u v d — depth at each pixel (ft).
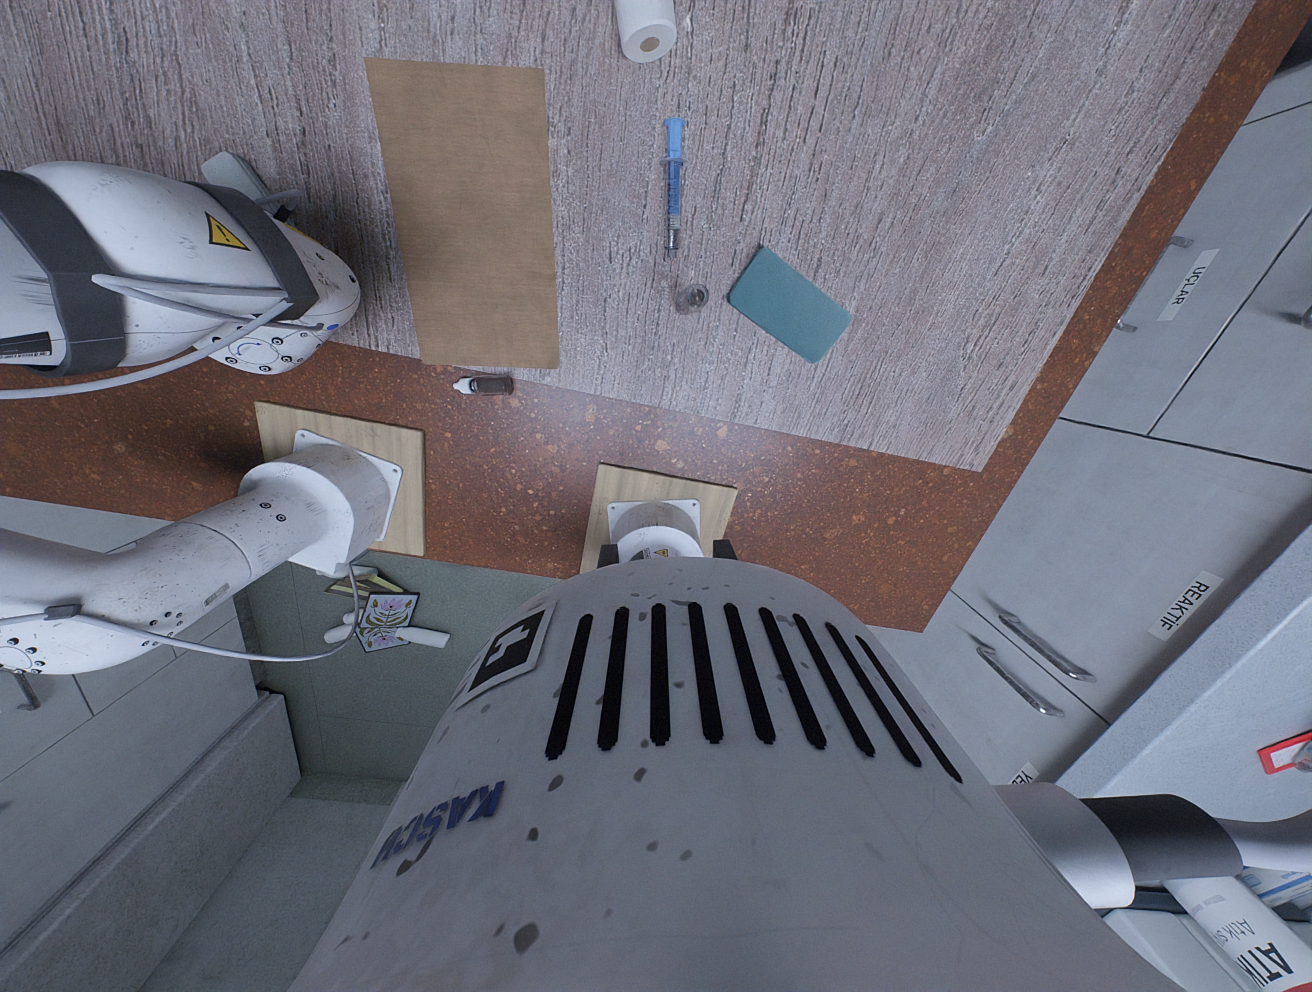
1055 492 2.216
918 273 1.415
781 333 1.426
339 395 1.526
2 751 2.764
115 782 3.507
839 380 1.558
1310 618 1.347
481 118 1.205
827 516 1.806
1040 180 1.314
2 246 0.530
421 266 1.356
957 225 1.359
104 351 0.656
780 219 1.336
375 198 1.279
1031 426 1.662
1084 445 2.120
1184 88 1.230
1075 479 2.132
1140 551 1.820
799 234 1.355
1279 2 1.159
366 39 1.131
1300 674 1.459
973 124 1.250
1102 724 1.837
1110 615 1.882
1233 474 1.589
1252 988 1.752
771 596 0.178
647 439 1.634
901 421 1.633
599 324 1.450
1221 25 1.174
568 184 1.280
